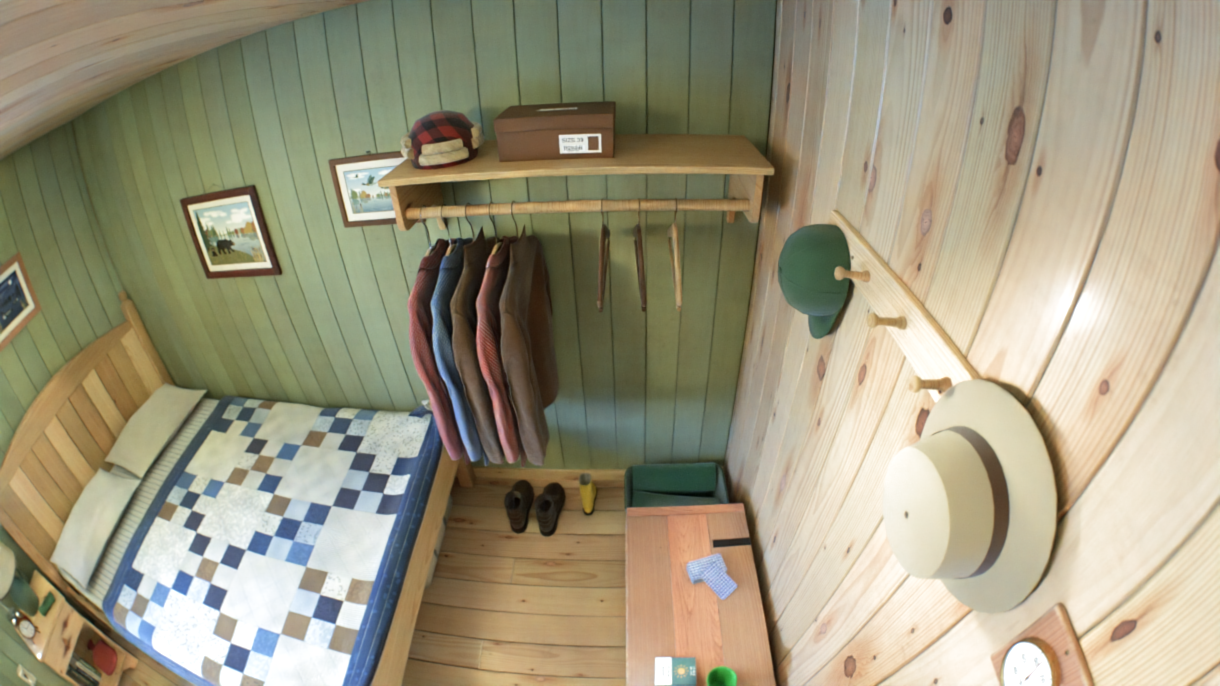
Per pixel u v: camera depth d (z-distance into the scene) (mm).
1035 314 434
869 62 793
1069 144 359
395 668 1262
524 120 1213
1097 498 309
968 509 416
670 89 1435
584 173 1211
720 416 2166
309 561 1352
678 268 1286
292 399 2139
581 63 1389
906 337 706
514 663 1568
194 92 1315
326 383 2072
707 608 1364
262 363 2016
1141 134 258
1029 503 378
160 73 1244
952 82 555
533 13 1303
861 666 743
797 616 1150
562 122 1219
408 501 1612
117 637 1092
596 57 1380
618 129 1501
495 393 1355
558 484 2308
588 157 1274
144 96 1279
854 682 754
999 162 483
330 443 1840
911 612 620
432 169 1256
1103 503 299
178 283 1765
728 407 2137
